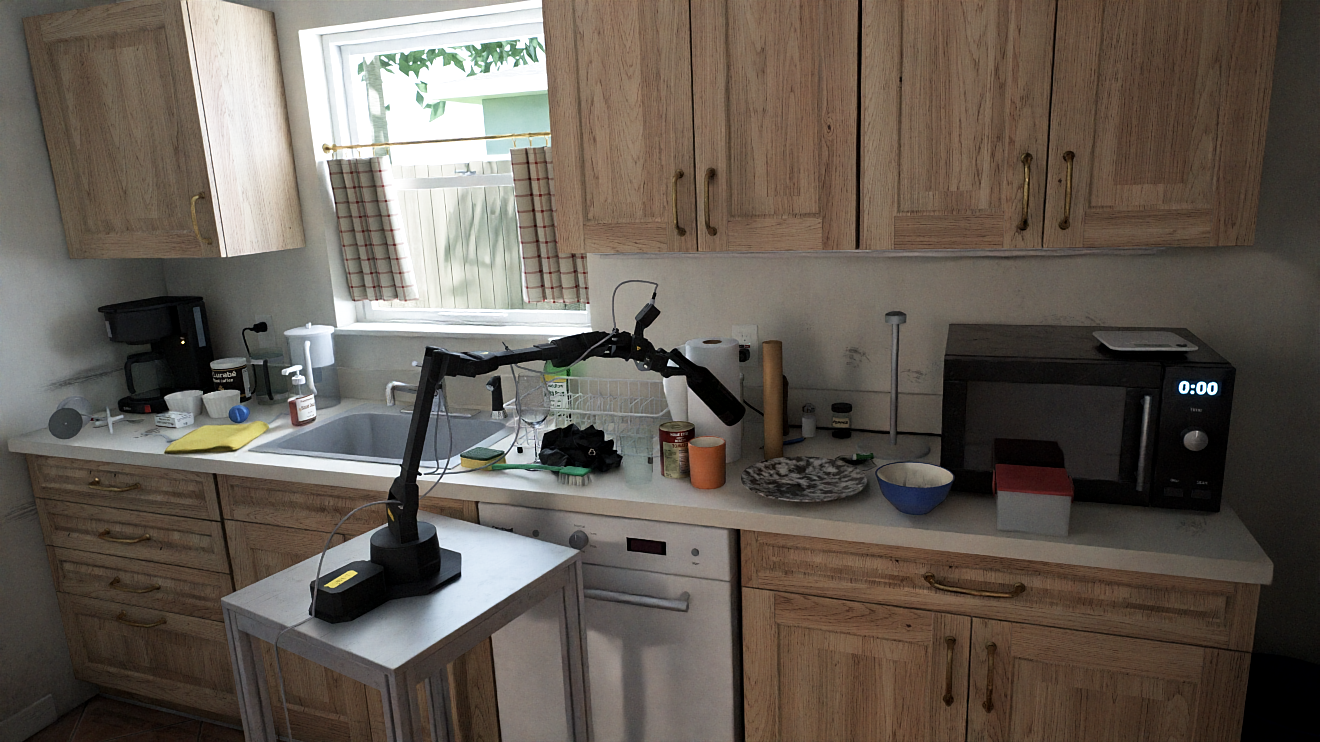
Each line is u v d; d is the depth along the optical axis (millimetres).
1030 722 1616
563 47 1890
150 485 2329
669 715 1876
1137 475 1537
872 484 1794
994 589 1584
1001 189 1653
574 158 1941
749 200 1826
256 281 2784
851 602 1685
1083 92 1562
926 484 1695
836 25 1683
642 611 1838
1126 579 1494
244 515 2226
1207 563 1407
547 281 2471
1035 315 1985
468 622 1445
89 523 2463
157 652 2485
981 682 1629
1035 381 1599
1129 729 1553
